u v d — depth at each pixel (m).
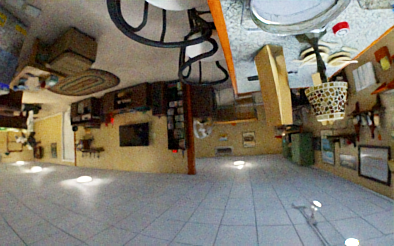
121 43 1.956
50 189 2.126
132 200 1.945
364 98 1.330
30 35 1.316
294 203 1.409
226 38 0.518
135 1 1.276
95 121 4.162
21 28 1.099
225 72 1.192
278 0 0.321
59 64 1.518
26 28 1.166
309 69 0.758
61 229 1.045
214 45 0.779
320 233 0.850
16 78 1.497
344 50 0.519
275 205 1.512
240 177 2.941
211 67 2.977
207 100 3.691
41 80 1.653
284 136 4.149
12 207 1.219
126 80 3.290
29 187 2.067
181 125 3.408
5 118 3.297
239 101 3.952
